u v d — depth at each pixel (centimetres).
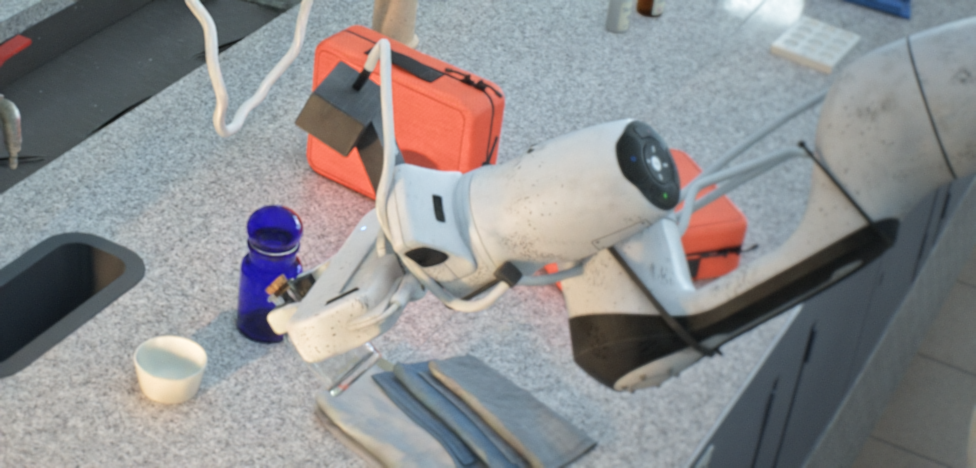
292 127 224.0
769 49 249.6
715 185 204.0
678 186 132.2
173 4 273.2
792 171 221.4
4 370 179.4
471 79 200.9
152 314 189.5
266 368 182.7
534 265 134.6
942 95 125.8
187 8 272.3
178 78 253.8
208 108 226.9
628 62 243.7
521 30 250.0
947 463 309.9
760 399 193.8
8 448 169.7
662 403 180.7
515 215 132.4
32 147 235.9
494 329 190.4
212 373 181.5
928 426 319.0
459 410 175.1
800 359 222.9
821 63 244.4
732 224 197.1
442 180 135.8
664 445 175.0
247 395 178.8
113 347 184.2
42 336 184.6
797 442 244.0
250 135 221.8
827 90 141.3
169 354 181.0
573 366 185.4
